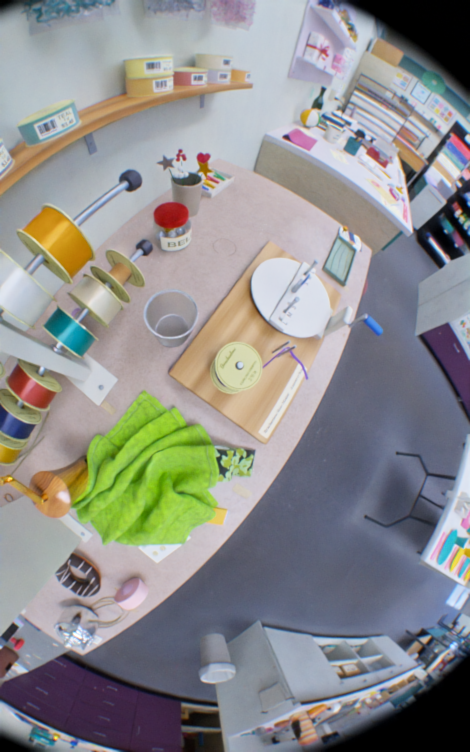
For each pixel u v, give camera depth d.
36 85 0.084
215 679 0.545
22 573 0.174
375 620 0.782
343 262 0.440
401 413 1.236
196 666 0.827
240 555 1.092
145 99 0.158
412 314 1.403
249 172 0.507
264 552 1.090
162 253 0.439
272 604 0.987
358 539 1.061
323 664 0.427
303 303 0.372
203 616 0.983
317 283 0.381
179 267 0.432
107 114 0.147
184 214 0.360
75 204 0.312
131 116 0.229
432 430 1.192
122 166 0.322
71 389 0.388
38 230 0.134
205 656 0.717
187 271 0.430
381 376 1.294
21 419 0.234
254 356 0.316
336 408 1.258
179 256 0.437
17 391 0.231
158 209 0.364
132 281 0.321
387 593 0.869
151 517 0.300
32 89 0.086
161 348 0.401
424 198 1.135
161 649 0.892
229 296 0.394
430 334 1.181
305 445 1.219
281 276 0.382
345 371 1.303
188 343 0.402
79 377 0.355
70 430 0.374
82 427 0.375
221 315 0.387
